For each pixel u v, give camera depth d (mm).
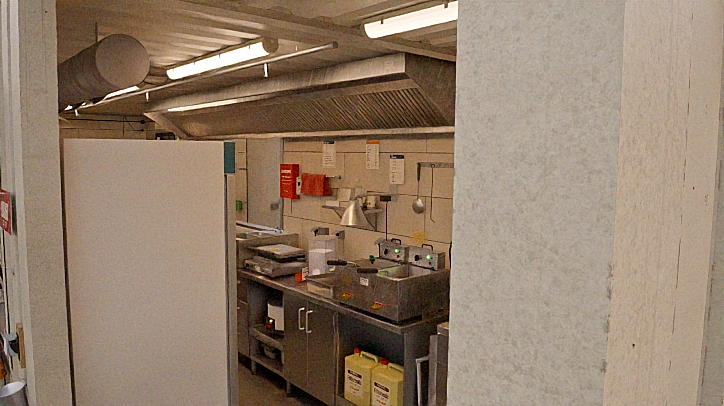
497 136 299
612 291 256
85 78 2053
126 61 1964
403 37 2500
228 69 3250
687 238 384
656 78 274
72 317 1726
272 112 4484
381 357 3664
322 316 3459
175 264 1951
